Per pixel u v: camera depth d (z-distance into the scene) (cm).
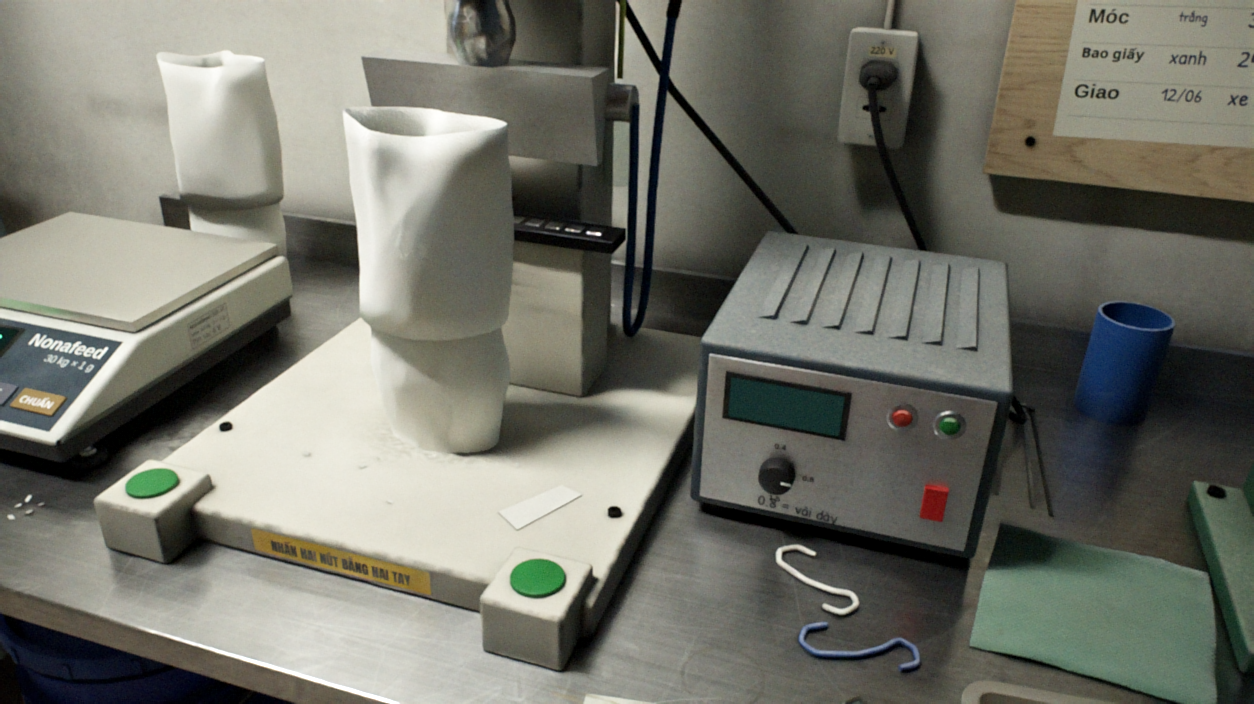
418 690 67.3
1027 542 82.9
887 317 83.0
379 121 81.0
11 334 95.2
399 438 89.1
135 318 93.8
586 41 89.4
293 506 79.9
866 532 81.1
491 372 83.9
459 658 70.1
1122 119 97.4
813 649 71.0
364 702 67.0
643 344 107.6
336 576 77.6
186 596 75.2
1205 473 93.5
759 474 80.1
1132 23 93.6
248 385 104.7
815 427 77.7
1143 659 71.0
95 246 110.2
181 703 111.7
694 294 120.5
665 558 80.5
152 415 98.8
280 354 111.2
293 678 68.5
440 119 81.7
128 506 77.0
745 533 83.7
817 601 76.2
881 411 75.6
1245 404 105.1
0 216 141.3
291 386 97.6
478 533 77.3
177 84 112.4
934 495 76.6
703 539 82.8
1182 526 85.9
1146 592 77.5
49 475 89.1
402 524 78.1
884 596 76.9
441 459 86.5
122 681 107.0
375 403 95.0
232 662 70.0
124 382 92.1
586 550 75.7
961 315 83.5
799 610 75.3
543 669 69.3
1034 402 105.1
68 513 84.1
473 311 80.4
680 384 99.7
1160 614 75.5
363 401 95.3
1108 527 85.6
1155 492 90.5
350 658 69.8
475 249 78.7
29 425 87.2
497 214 78.3
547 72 82.2
